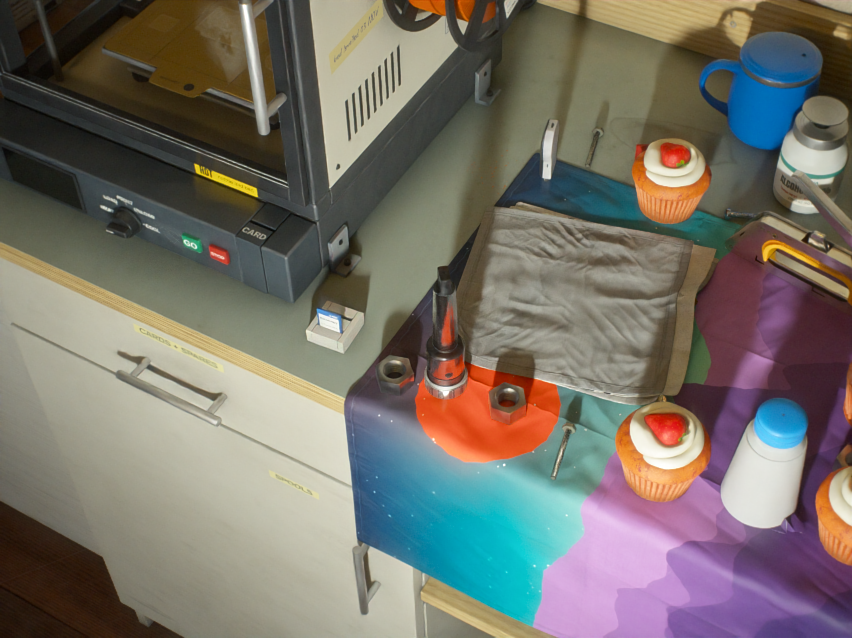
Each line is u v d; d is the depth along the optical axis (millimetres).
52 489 1883
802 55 1314
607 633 1170
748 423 1108
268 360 1169
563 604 1178
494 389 1118
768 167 1321
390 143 1251
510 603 1222
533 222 1270
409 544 1249
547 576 1155
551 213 1281
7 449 1867
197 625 1812
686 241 1249
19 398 1712
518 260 1237
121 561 1795
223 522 1518
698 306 1198
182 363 1300
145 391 1304
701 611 1064
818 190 1136
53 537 2106
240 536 1520
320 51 1069
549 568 1144
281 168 1223
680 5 1416
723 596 1033
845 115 1207
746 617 1036
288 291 1184
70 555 2083
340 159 1172
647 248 1243
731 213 1267
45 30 1270
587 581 1129
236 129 1262
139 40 1282
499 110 1389
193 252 1223
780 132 1303
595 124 1371
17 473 1914
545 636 1356
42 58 1314
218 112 1279
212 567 1633
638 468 1023
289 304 1213
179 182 1216
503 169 1328
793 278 1206
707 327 1181
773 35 1299
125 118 1248
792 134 1240
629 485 1065
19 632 1994
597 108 1388
